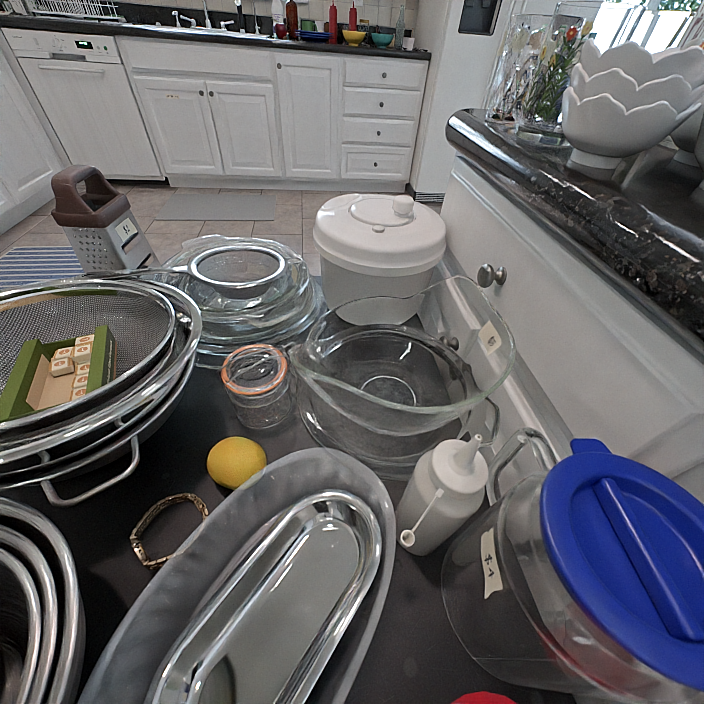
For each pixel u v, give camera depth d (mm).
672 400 216
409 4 2350
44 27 1805
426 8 2160
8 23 1777
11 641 260
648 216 227
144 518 321
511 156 357
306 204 2488
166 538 329
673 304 200
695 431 208
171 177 2511
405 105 2284
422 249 474
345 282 522
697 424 206
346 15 2351
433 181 2492
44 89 1996
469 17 1925
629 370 244
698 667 135
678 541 184
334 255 488
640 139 268
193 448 399
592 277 282
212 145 2314
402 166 2578
